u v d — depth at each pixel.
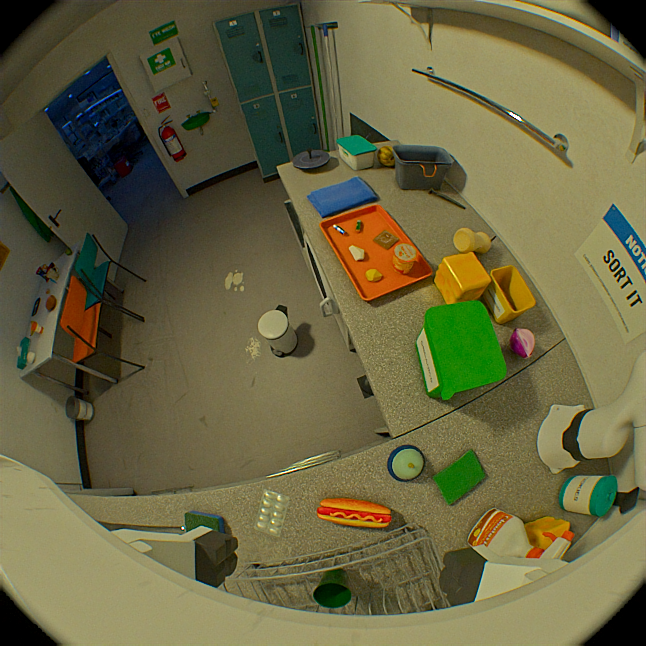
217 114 1.875
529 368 0.514
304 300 1.739
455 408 0.510
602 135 0.185
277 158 2.190
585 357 0.460
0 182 0.656
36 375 1.081
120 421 1.491
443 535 0.384
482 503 0.400
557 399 0.462
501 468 0.427
